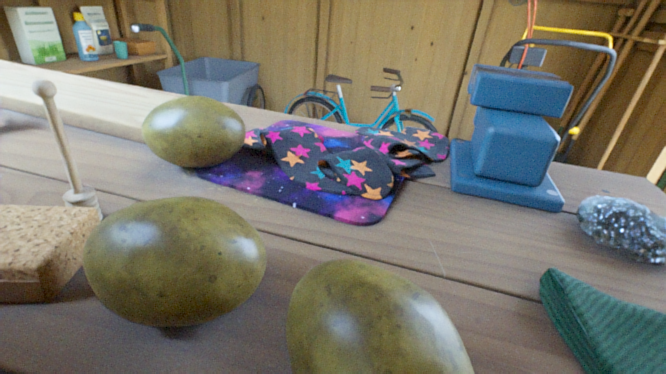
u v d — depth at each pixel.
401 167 0.383
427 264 0.271
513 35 2.333
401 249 0.284
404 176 0.386
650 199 0.409
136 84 2.681
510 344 0.213
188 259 0.170
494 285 0.257
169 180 0.345
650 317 0.225
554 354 0.210
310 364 0.140
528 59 1.458
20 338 0.189
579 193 0.405
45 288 0.203
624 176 0.462
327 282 0.156
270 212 0.313
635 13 1.884
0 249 0.204
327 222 0.307
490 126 0.357
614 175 0.462
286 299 0.227
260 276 0.197
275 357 0.191
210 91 2.243
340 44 2.654
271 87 2.964
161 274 0.167
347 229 0.301
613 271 0.285
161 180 0.344
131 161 0.372
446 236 0.306
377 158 0.378
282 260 0.259
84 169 0.349
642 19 1.782
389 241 0.292
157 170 0.361
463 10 2.346
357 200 0.336
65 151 0.247
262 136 0.418
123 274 0.168
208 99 0.345
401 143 0.412
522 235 0.318
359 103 2.820
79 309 0.207
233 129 0.345
